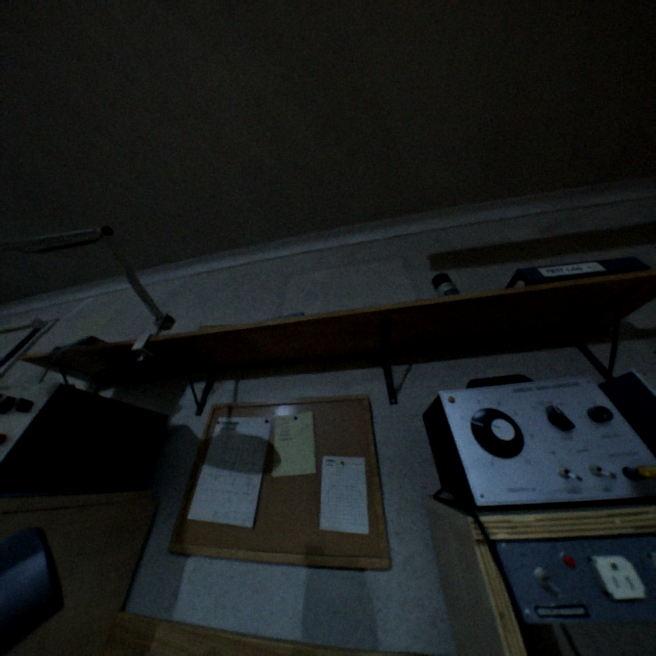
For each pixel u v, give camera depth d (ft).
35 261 4.117
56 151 2.646
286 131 2.611
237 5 1.799
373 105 2.414
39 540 0.452
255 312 3.118
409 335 1.932
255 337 1.925
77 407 1.357
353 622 1.155
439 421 1.145
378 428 1.813
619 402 0.969
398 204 3.397
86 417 1.401
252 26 1.908
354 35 1.970
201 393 2.408
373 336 1.938
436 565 1.237
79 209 3.305
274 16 1.862
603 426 0.822
